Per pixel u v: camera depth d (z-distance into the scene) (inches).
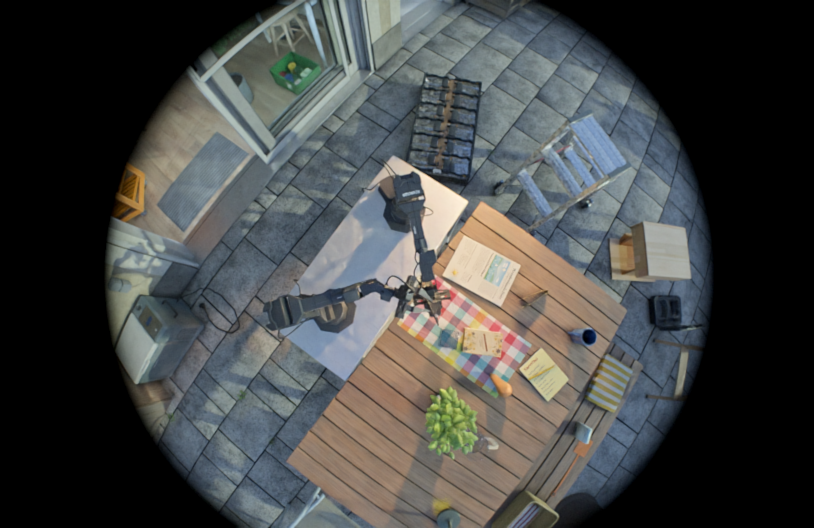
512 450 45.43
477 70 91.63
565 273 50.42
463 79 84.34
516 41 94.57
